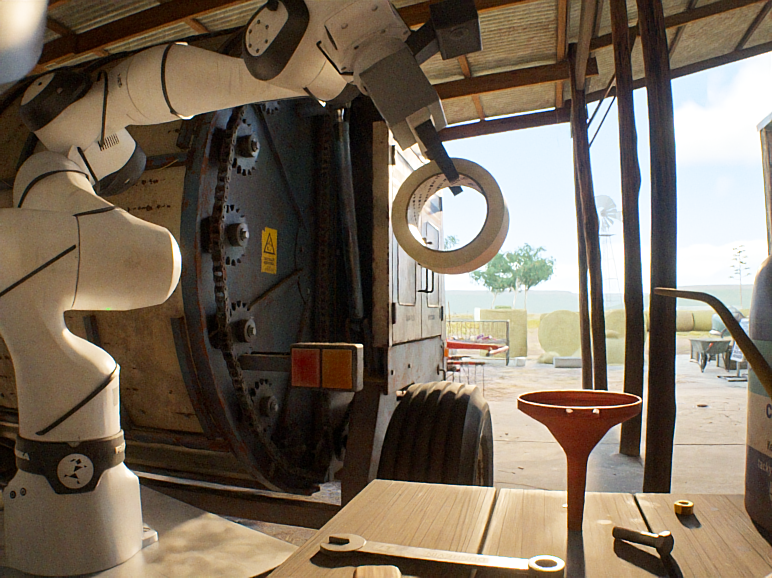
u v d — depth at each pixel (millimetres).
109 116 790
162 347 1357
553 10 5238
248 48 623
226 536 653
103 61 1789
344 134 1883
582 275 7463
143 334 1364
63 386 540
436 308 2930
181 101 746
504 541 507
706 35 6771
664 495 613
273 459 1618
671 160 2466
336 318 2262
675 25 5861
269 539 650
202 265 1370
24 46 120
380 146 2092
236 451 1486
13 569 516
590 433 504
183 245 1300
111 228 589
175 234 1304
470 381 8829
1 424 1952
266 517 2024
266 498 2075
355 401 2042
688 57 7387
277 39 593
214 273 1353
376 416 1993
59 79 739
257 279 1642
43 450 527
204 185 1379
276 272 1761
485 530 550
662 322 2431
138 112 772
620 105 4132
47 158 716
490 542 506
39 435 532
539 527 539
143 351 1380
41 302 530
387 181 2078
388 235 2066
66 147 773
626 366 4062
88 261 561
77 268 554
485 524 555
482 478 2042
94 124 780
